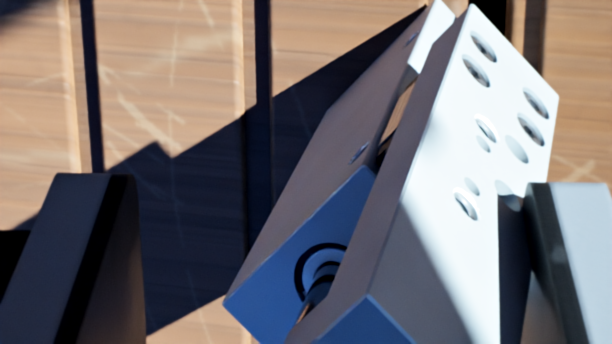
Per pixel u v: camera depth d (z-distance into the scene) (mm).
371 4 184
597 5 176
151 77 196
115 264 112
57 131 203
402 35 182
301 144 194
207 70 194
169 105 197
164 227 205
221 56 192
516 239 116
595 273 104
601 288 102
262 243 150
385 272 96
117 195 114
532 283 114
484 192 117
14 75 201
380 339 93
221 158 198
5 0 197
